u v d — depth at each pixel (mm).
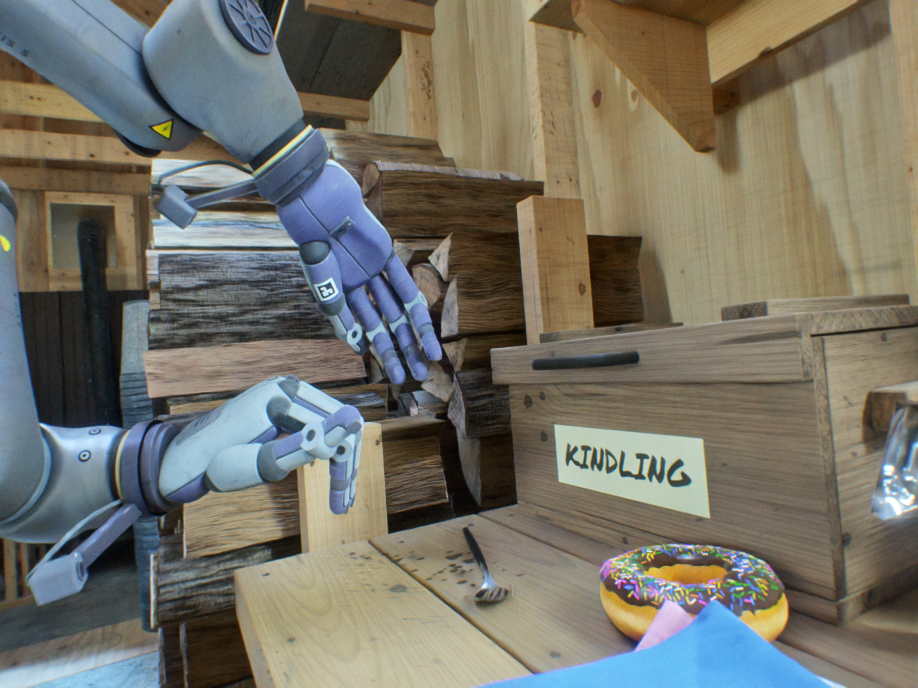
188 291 1033
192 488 396
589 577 421
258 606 423
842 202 707
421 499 676
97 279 3867
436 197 995
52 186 3957
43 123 4045
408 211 975
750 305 378
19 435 363
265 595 443
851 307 410
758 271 811
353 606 407
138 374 2498
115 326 4082
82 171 4044
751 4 691
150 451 401
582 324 747
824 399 326
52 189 3956
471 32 1513
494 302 741
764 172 796
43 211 3957
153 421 436
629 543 464
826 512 322
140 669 2172
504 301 748
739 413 368
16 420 365
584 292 752
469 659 321
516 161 1350
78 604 2909
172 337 1012
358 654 338
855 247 696
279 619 397
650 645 289
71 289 4002
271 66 399
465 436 722
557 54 1143
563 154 1133
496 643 342
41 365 3870
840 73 702
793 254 765
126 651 2311
